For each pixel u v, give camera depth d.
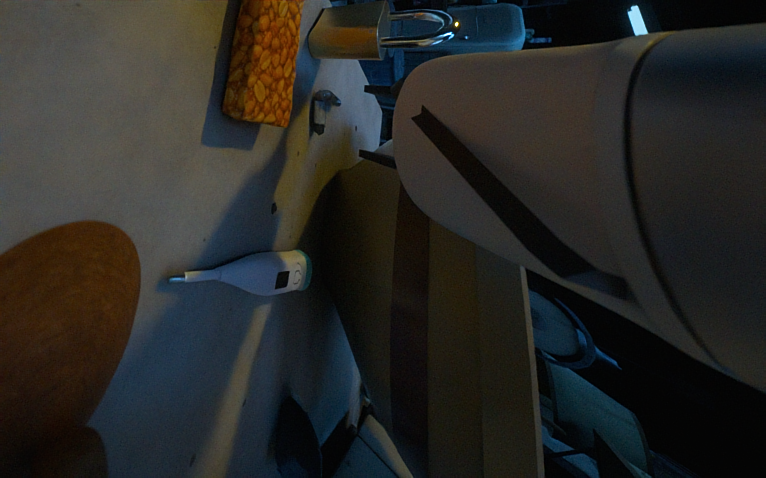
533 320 0.714
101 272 0.061
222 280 0.097
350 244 0.151
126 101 0.075
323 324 0.183
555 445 0.881
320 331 0.179
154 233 0.081
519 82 0.073
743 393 1.692
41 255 0.056
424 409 0.101
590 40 2.940
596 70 0.060
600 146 0.050
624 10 2.891
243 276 0.104
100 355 0.055
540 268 0.067
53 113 0.061
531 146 0.066
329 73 0.198
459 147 0.076
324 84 0.190
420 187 0.091
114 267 0.064
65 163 0.063
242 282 0.104
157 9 0.083
